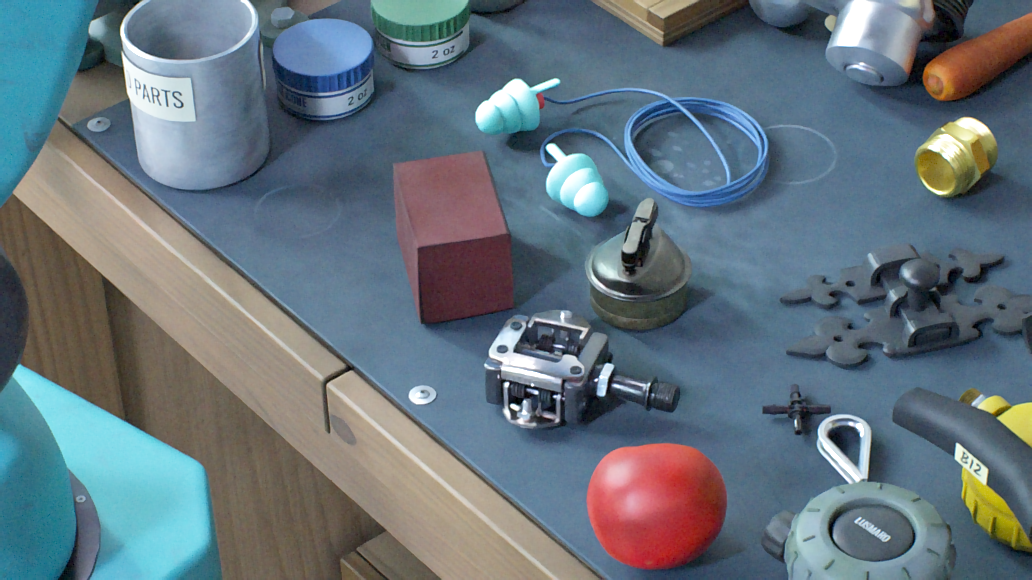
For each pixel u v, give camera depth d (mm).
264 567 2154
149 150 1455
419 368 1342
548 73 1541
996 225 1420
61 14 1058
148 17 1458
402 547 2201
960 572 1219
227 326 1410
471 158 1392
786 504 1258
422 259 1340
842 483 1268
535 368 1293
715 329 1359
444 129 1500
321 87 1491
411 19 1527
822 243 1412
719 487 1206
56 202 1621
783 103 1512
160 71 1411
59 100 1080
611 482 1199
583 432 1302
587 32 1573
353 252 1416
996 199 1437
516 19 1585
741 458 1284
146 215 1452
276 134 1501
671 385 1292
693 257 1405
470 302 1363
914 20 1491
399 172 1385
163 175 1460
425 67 1544
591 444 1295
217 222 1440
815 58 1546
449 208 1358
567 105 1515
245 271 1406
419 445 1303
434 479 1287
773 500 1261
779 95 1518
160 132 1440
